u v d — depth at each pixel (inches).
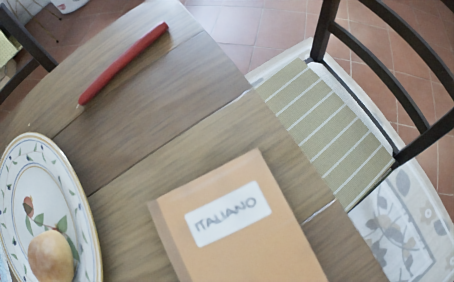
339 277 9.66
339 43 47.77
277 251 10.25
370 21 48.56
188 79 14.41
